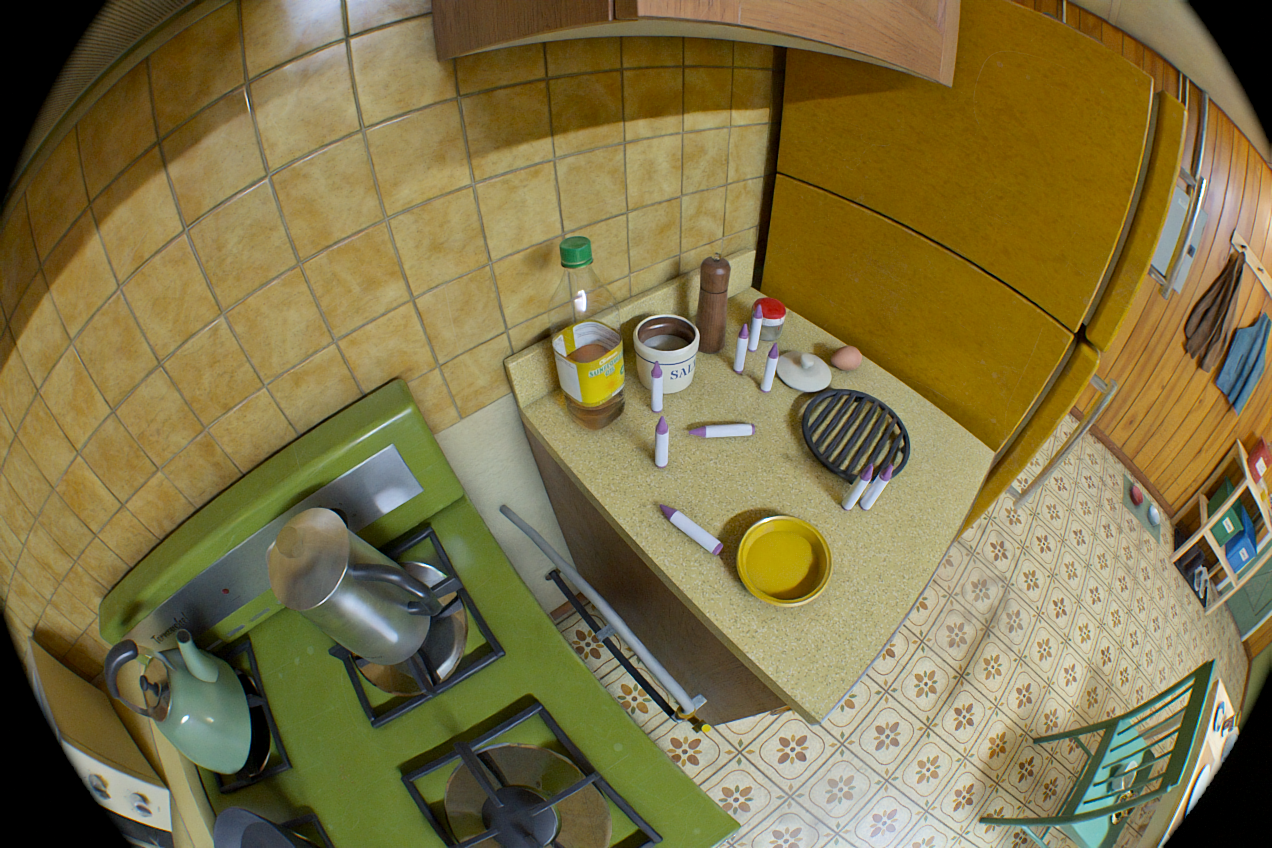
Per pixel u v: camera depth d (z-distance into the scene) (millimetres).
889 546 501
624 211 611
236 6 114
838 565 491
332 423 444
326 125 283
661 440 555
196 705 211
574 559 1094
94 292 142
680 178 637
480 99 378
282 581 282
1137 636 825
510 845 272
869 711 1021
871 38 230
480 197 458
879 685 1077
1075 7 526
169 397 278
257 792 230
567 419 662
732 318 829
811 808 823
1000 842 496
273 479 385
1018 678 957
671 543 524
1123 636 868
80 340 140
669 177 622
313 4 180
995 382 562
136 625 222
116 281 167
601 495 572
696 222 720
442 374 571
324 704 370
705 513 551
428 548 551
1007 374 536
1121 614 947
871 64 452
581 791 342
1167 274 237
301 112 254
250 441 394
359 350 459
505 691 424
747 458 608
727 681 554
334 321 416
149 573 259
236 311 314
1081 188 300
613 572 755
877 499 551
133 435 244
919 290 615
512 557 942
